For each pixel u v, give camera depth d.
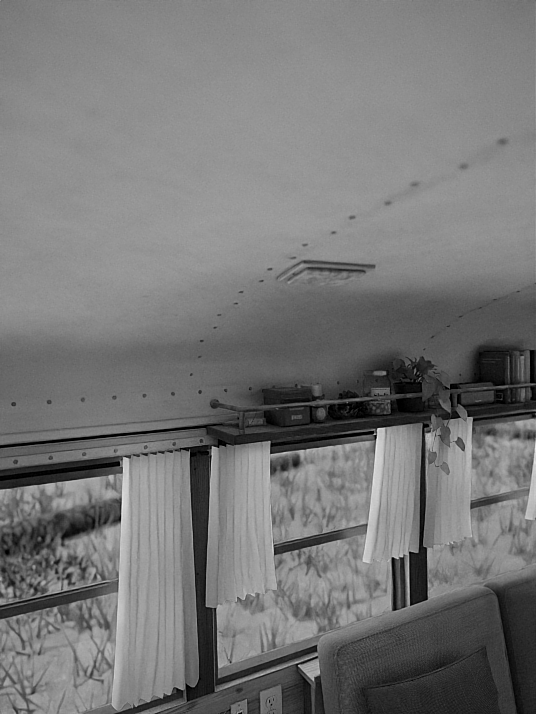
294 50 0.377
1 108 0.436
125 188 0.617
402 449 1.674
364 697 1.375
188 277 0.992
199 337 1.306
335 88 0.431
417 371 1.640
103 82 0.407
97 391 1.291
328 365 1.596
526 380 1.810
